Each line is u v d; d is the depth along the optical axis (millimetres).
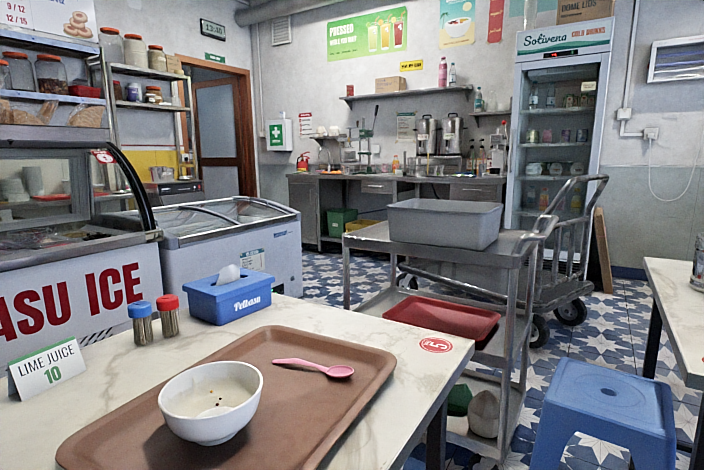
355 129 4516
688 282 983
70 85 3444
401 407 534
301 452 453
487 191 3245
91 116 2072
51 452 460
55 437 485
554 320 2554
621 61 3135
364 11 4209
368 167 4199
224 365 535
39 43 3054
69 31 3392
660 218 3175
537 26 3396
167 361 660
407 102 4132
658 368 1980
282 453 451
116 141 3515
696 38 2803
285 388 576
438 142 4031
